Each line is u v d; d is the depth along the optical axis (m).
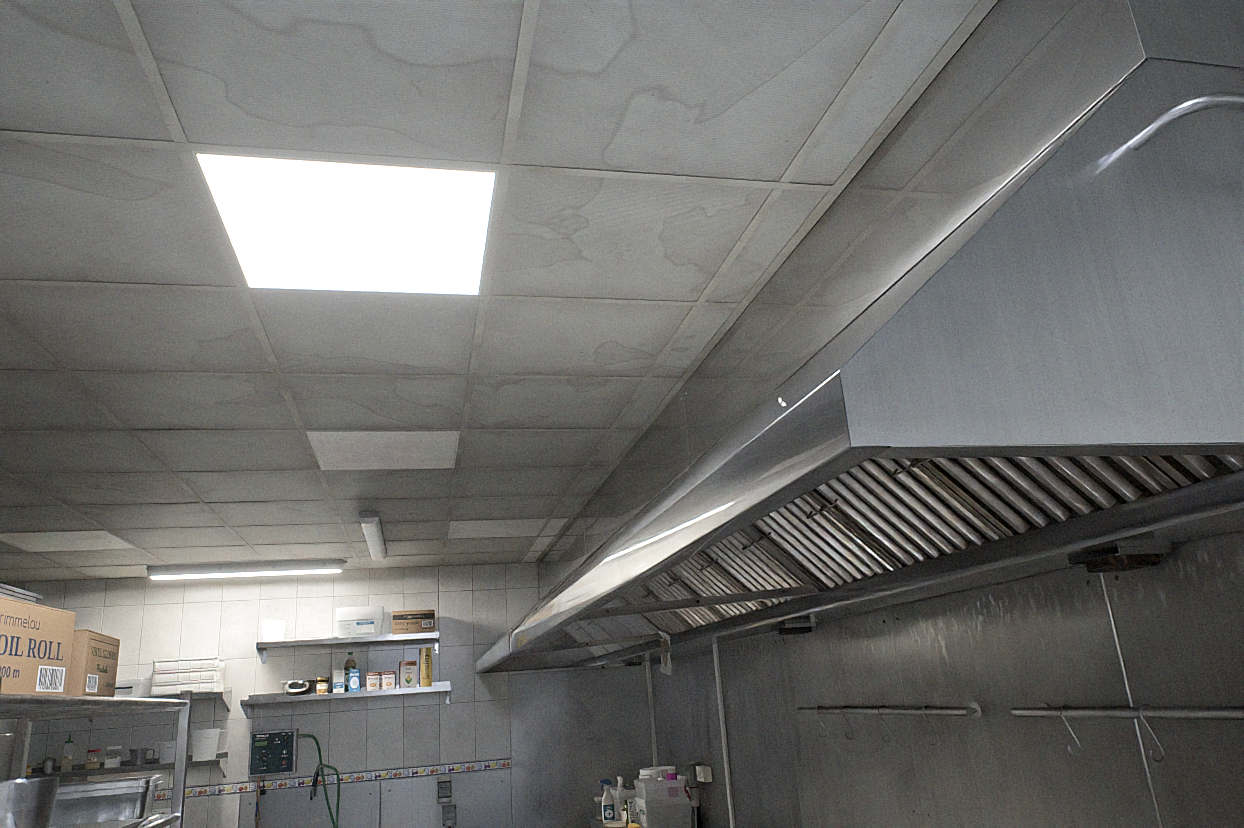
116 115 1.536
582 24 1.406
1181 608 1.854
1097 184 1.041
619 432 3.622
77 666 2.173
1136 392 0.956
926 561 2.344
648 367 2.919
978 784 2.525
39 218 1.824
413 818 6.142
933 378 0.903
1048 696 2.245
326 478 3.994
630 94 1.579
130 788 2.565
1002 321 0.946
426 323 2.458
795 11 1.412
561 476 4.272
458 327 2.500
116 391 2.785
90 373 2.623
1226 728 1.751
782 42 1.479
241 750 6.039
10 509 4.123
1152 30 1.150
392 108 1.570
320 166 1.718
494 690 6.524
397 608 6.554
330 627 6.411
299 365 2.686
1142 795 1.954
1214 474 1.509
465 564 6.735
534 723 6.514
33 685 1.911
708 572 3.582
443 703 6.419
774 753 3.973
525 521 5.285
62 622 2.049
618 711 6.674
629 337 2.660
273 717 6.146
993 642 2.460
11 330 2.315
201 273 2.096
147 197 1.779
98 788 2.544
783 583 3.162
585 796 6.434
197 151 1.643
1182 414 0.961
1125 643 2.001
